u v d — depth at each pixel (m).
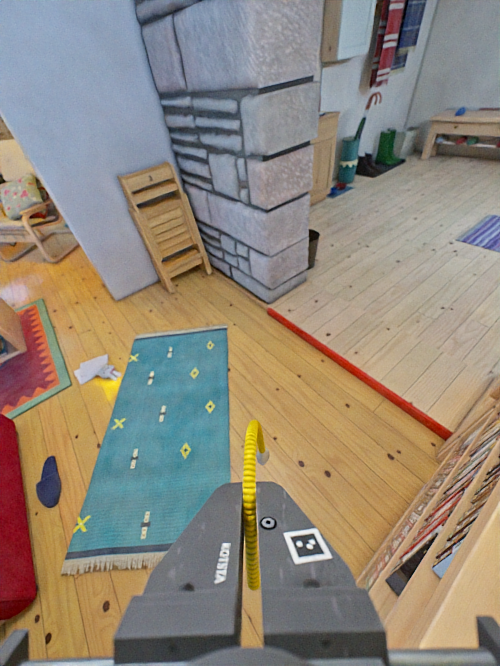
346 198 3.057
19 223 2.589
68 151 1.600
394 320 1.683
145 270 2.288
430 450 1.200
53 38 1.354
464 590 0.260
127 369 1.730
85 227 1.852
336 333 1.664
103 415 1.521
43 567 1.073
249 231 1.679
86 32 1.411
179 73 1.448
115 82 1.574
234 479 1.210
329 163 2.799
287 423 1.361
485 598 0.255
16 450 1.362
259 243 1.665
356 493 1.119
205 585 0.095
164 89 1.624
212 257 2.354
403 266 2.055
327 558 0.104
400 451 1.211
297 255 1.857
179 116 1.666
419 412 1.264
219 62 1.188
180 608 0.082
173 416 1.457
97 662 0.079
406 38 2.765
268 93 1.149
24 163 2.755
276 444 1.295
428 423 1.248
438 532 0.530
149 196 1.887
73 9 1.348
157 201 2.025
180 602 0.083
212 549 0.111
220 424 1.393
